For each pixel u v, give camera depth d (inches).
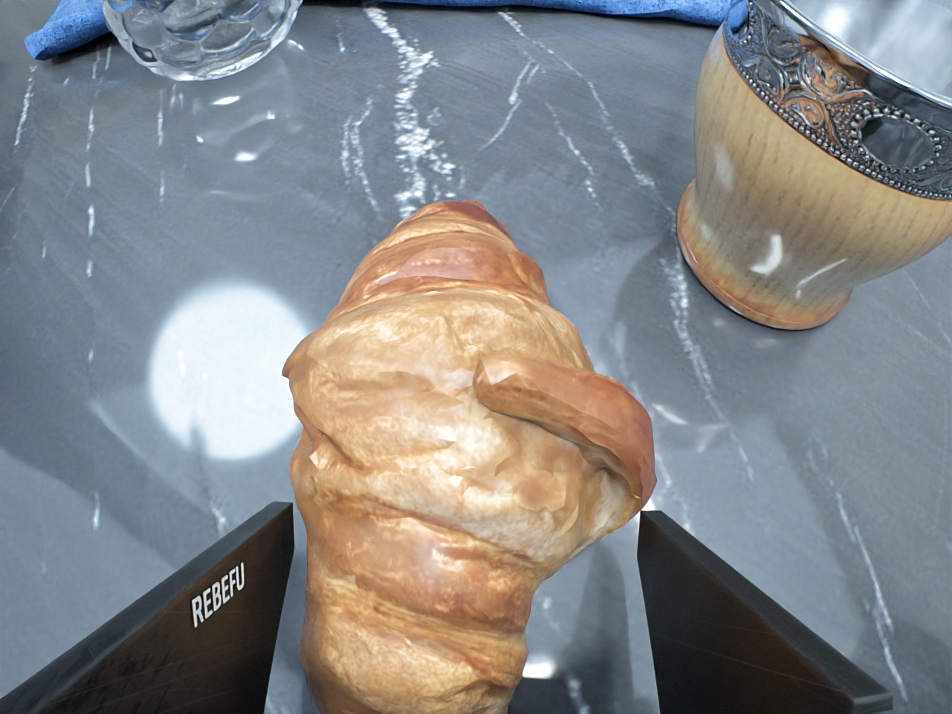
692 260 6.37
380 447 3.49
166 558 4.95
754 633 2.35
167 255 6.62
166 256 6.61
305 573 4.96
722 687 2.58
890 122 3.27
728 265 5.95
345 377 3.60
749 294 5.96
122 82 8.51
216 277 6.45
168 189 7.15
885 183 3.70
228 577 3.01
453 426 3.42
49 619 4.55
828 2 4.75
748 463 5.47
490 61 8.39
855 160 3.70
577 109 7.85
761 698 2.16
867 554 4.98
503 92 8.01
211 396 5.75
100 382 5.80
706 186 5.47
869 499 5.25
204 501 5.23
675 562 3.52
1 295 6.38
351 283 4.79
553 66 8.36
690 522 5.20
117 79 8.58
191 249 6.65
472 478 3.41
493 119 7.71
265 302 6.29
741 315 6.24
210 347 6.02
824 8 4.81
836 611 4.73
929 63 4.54
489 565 3.58
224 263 6.54
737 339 6.13
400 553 3.47
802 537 5.10
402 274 4.35
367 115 7.75
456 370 3.58
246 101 8.00
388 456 3.48
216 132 7.68
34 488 5.18
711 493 5.33
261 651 3.43
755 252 5.33
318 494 3.83
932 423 5.64
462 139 7.51
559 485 3.68
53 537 4.95
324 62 8.42
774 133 4.09
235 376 5.86
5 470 5.25
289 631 4.71
